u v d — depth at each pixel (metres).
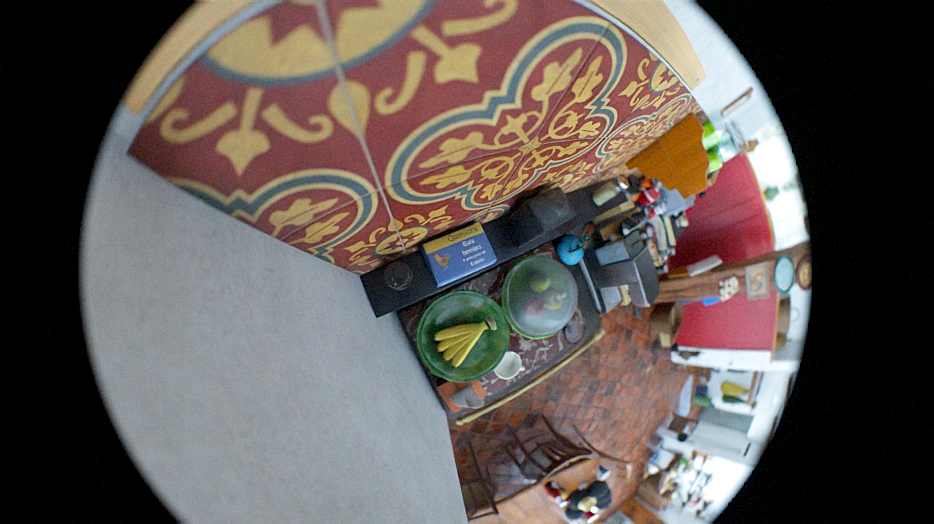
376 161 0.161
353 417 0.183
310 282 0.238
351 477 0.112
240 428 0.056
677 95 0.115
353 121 0.110
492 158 0.236
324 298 0.262
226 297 0.092
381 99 0.102
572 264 0.843
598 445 1.533
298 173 0.125
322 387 0.163
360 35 0.052
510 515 0.711
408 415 0.351
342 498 0.084
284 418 0.095
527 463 1.063
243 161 0.082
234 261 0.110
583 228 0.916
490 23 0.062
